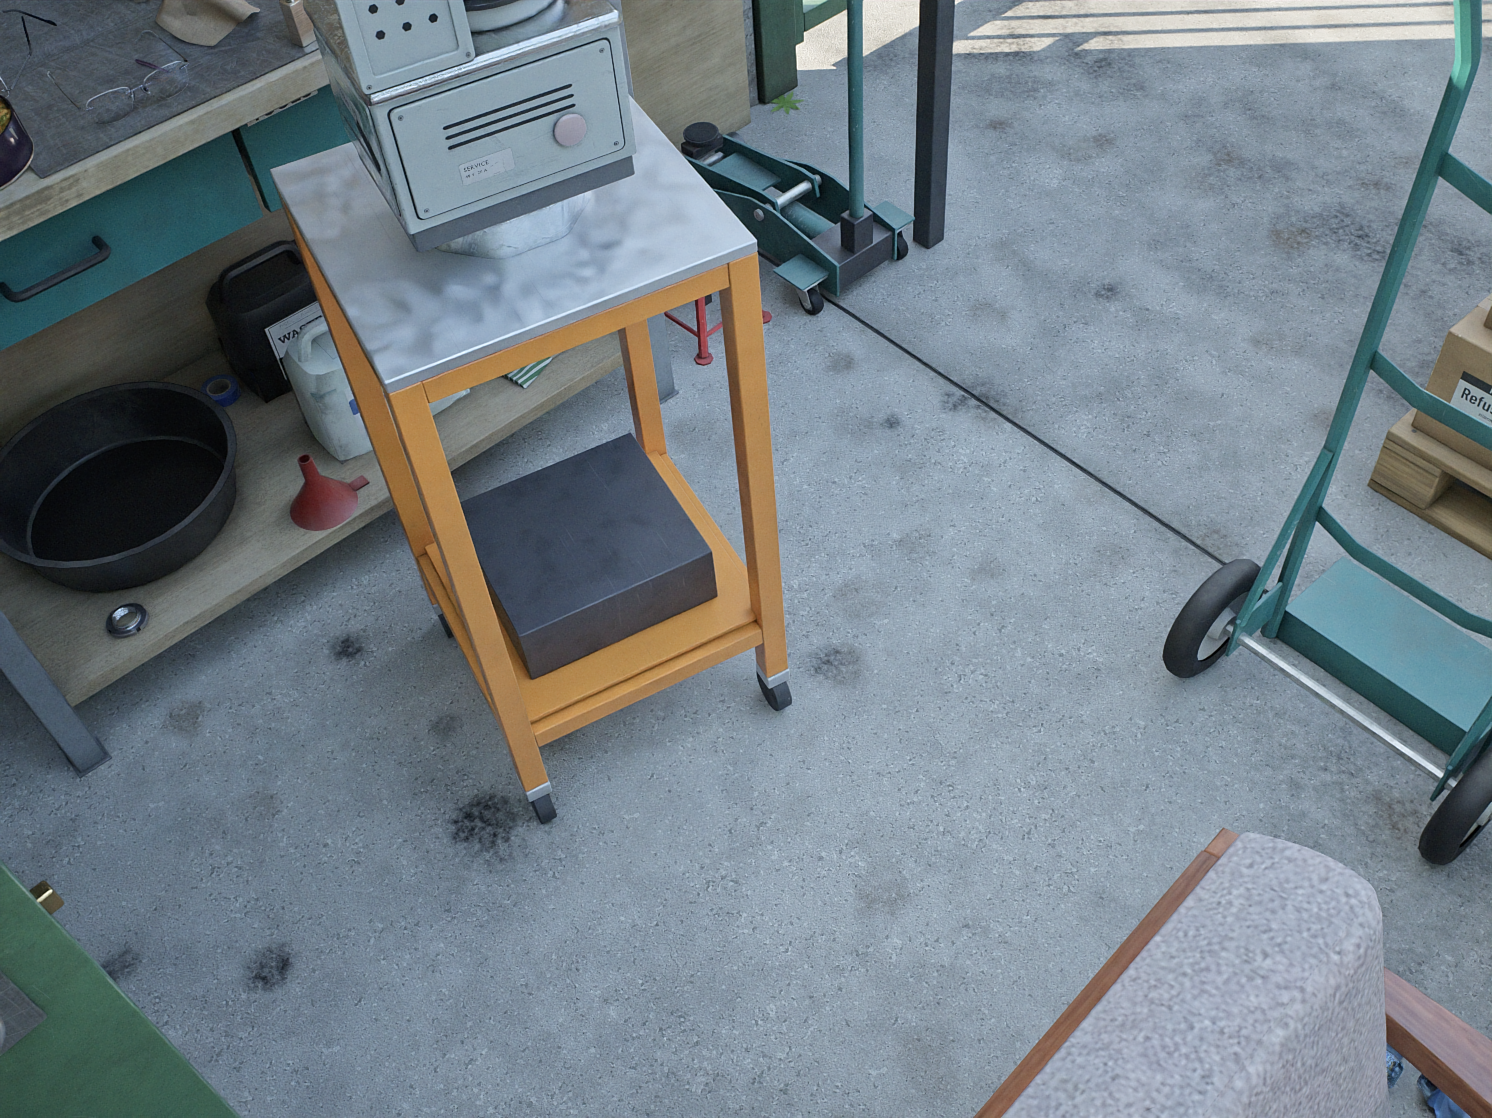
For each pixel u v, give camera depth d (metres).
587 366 2.487
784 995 1.921
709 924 1.992
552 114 1.446
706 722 2.202
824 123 3.172
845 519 2.443
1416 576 2.293
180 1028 1.944
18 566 2.275
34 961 0.945
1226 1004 1.102
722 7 2.946
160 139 1.701
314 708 2.264
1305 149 3.007
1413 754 1.969
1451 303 2.686
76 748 2.174
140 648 2.157
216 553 2.267
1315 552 2.336
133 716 2.275
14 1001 0.942
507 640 2.047
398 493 2.072
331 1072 1.893
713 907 2.008
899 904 1.994
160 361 2.529
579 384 2.479
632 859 2.063
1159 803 2.067
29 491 2.331
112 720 2.273
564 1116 1.838
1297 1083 1.103
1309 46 3.244
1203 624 2.059
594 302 1.504
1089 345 2.675
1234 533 2.372
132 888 2.083
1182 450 2.495
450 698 2.260
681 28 2.904
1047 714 2.173
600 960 1.969
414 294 1.529
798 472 2.518
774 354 2.712
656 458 2.254
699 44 2.960
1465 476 2.251
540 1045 1.899
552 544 2.021
